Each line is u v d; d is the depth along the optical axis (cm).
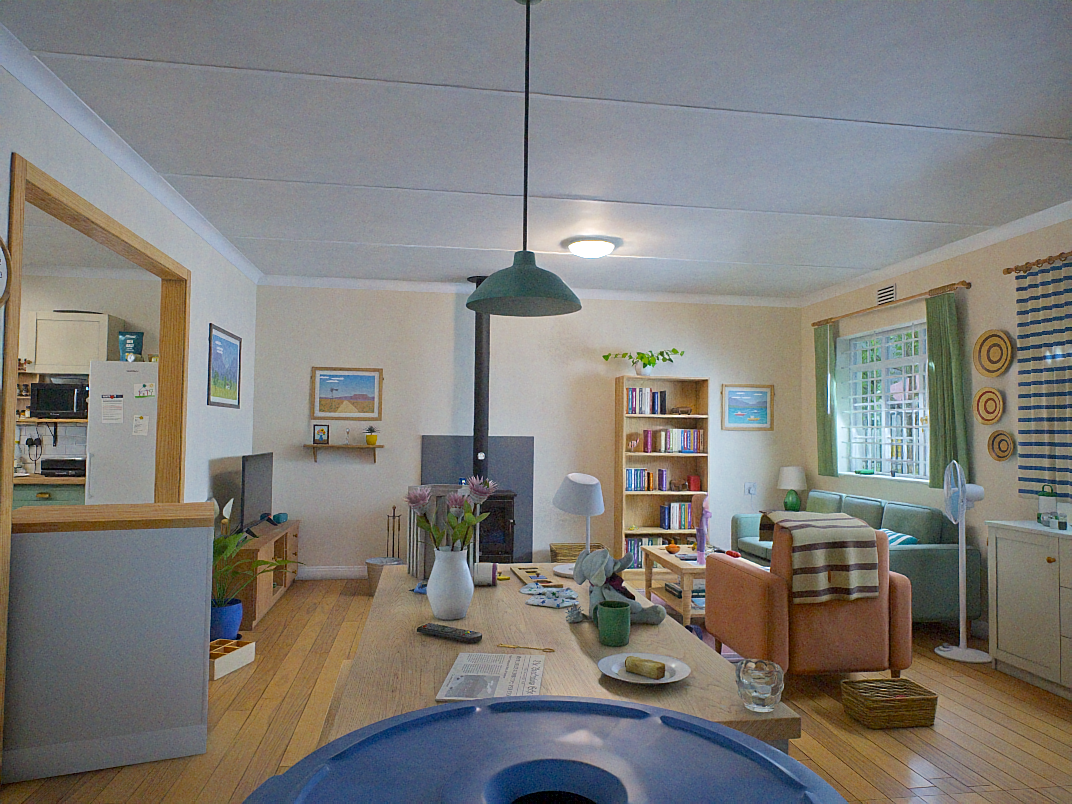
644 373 641.8
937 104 282.6
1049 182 366.9
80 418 590.4
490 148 332.2
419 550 251.1
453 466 633.8
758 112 291.3
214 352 496.4
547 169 357.8
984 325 463.3
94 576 269.1
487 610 210.3
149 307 602.1
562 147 330.0
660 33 235.1
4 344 251.3
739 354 680.7
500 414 644.0
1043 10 219.7
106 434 530.6
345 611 507.0
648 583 533.4
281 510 612.5
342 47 246.2
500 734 101.3
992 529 398.7
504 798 84.9
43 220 457.9
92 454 527.3
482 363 607.5
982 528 461.8
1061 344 396.5
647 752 96.1
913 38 236.1
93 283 596.1
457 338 640.5
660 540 639.4
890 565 441.4
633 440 658.8
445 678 151.9
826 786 87.4
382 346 630.2
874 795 256.5
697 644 178.9
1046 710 339.0
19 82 258.0
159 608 277.7
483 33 236.4
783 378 686.6
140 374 535.7
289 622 476.3
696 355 674.1
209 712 323.7
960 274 485.1
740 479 676.4
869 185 374.7
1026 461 419.8
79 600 267.0
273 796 83.5
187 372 438.9
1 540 249.6
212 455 498.6
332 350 623.6
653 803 80.1
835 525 352.9
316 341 621.8
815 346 641.4
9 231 252.8
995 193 384.4
